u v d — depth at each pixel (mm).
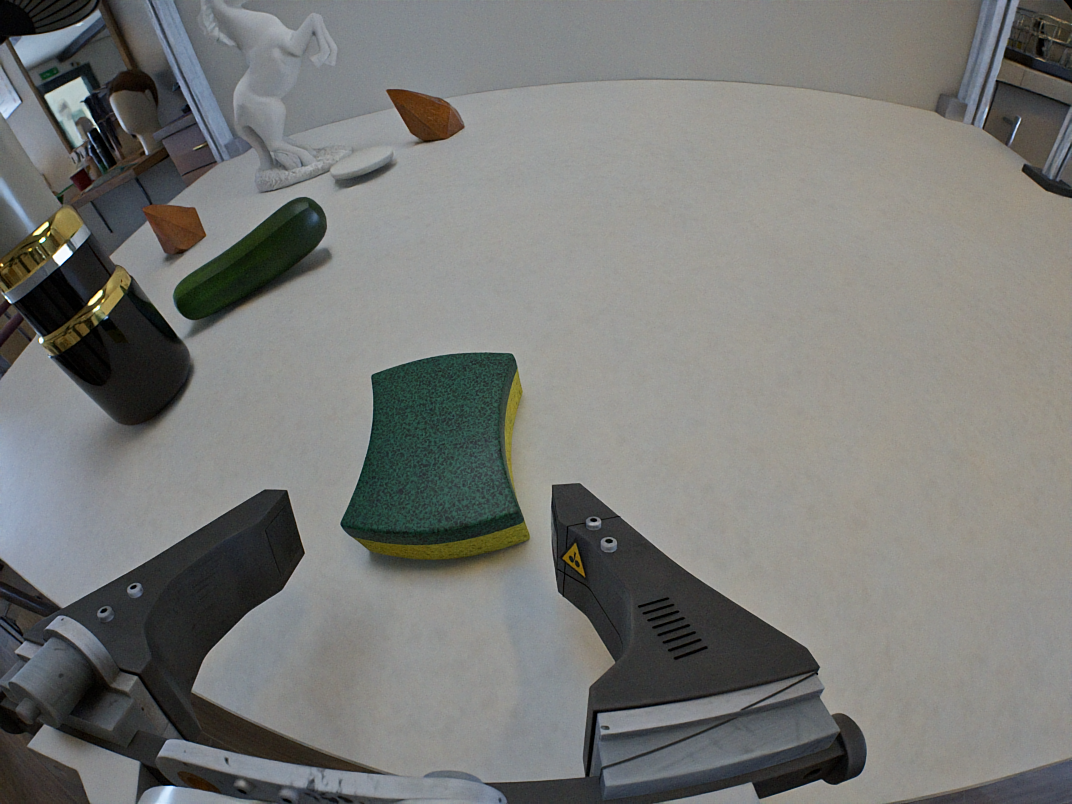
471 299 276
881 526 152
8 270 143
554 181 373
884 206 302
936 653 116
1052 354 184
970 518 143
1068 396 164
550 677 141
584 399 215
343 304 297
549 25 559
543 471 193
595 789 55
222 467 220
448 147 479
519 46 592
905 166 355
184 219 425
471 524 152
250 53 377
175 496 211
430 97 474
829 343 216
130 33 967
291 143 502
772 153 378
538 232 318
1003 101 497
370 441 181
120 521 205
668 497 177
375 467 173
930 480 158
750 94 526
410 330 266
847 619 133
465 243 322
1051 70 421
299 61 414
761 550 157
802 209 305
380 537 157
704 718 59
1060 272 230
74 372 199
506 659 146
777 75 552
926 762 94
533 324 253
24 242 145
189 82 601
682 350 226
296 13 546
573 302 261
